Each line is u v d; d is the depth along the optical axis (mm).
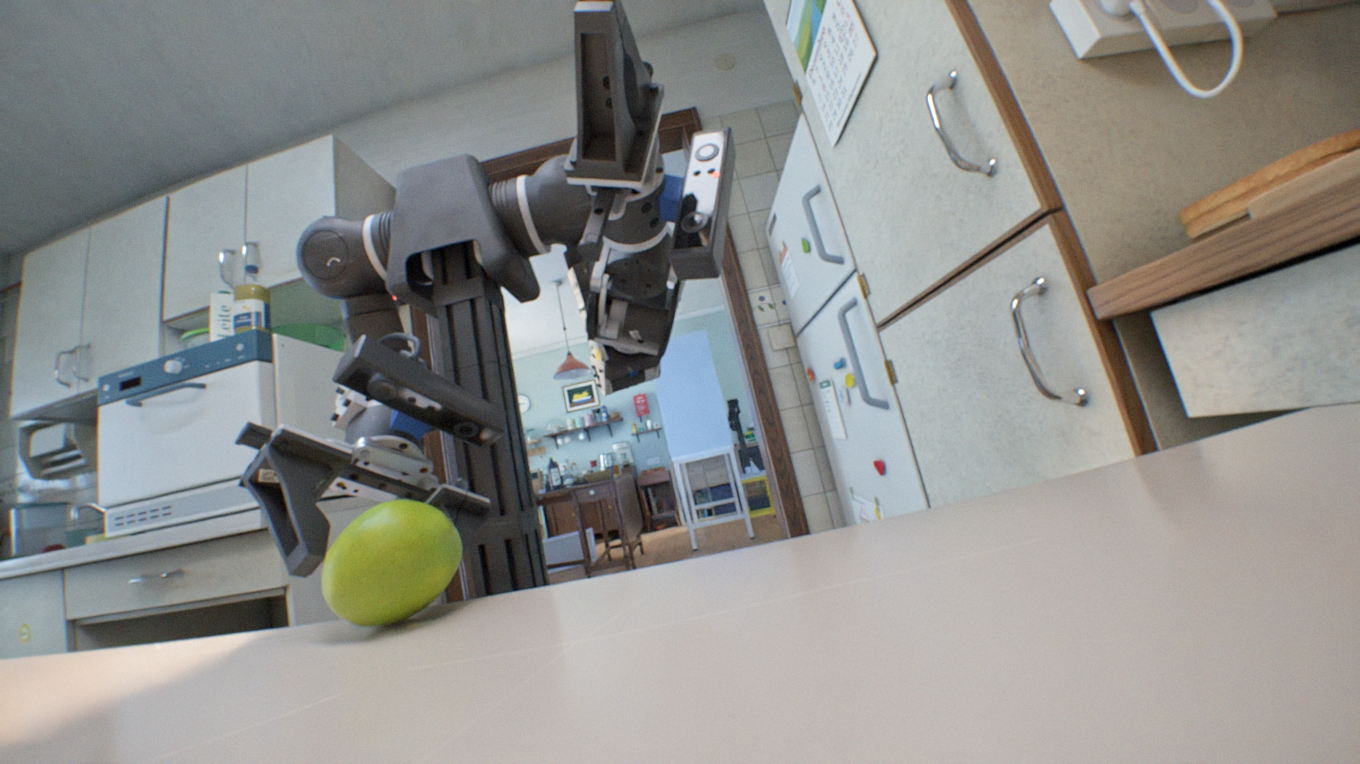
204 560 900
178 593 893
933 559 152
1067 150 408
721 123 1611
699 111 1634
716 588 176
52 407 1305
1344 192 196
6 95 1211
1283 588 77
